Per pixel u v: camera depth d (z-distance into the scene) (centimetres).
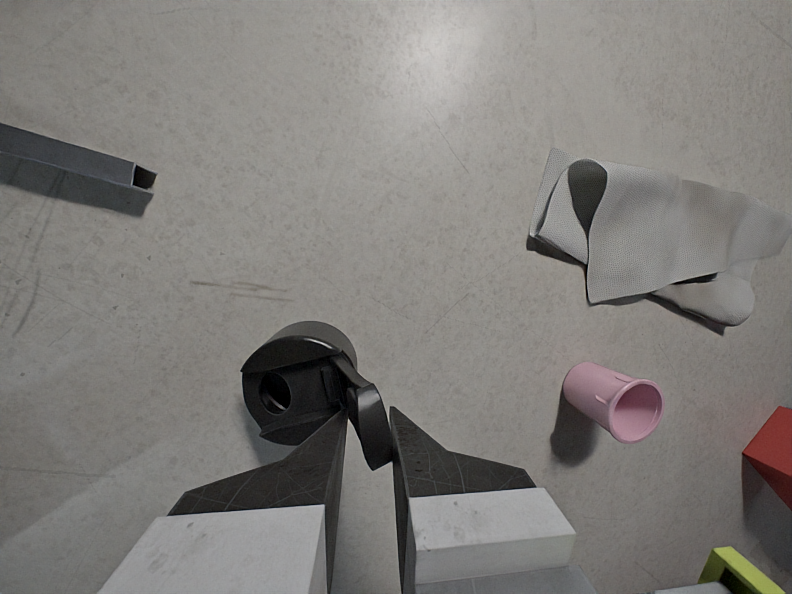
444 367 19.4
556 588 5.4
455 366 19.5
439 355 19.2
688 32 19.5
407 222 17.4
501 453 21.4
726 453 26.9
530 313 20.2
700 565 28.7
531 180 18.7
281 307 16.6
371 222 17.0
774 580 32.1
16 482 15.1
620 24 18.4
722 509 28.1
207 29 14.0
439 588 5.3
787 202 23.8
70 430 15.3
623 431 18.8
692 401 24.9
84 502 16.0
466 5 16.3
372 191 16.7
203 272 15.5
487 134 17.6
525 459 22.0
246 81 14.6
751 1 20.2
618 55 18.6
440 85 16.6
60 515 15.8
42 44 12.8
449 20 16.2
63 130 13.4
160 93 13.9
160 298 15.3
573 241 19.1
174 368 15.9
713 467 26.8
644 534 26.2
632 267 20.3
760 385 26.5
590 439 23.1
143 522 16.8
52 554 16.0
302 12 14.7
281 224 16.0
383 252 17.4
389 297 17.9
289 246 16.2
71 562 16.3
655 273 20.4
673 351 23.6
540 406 21.5
